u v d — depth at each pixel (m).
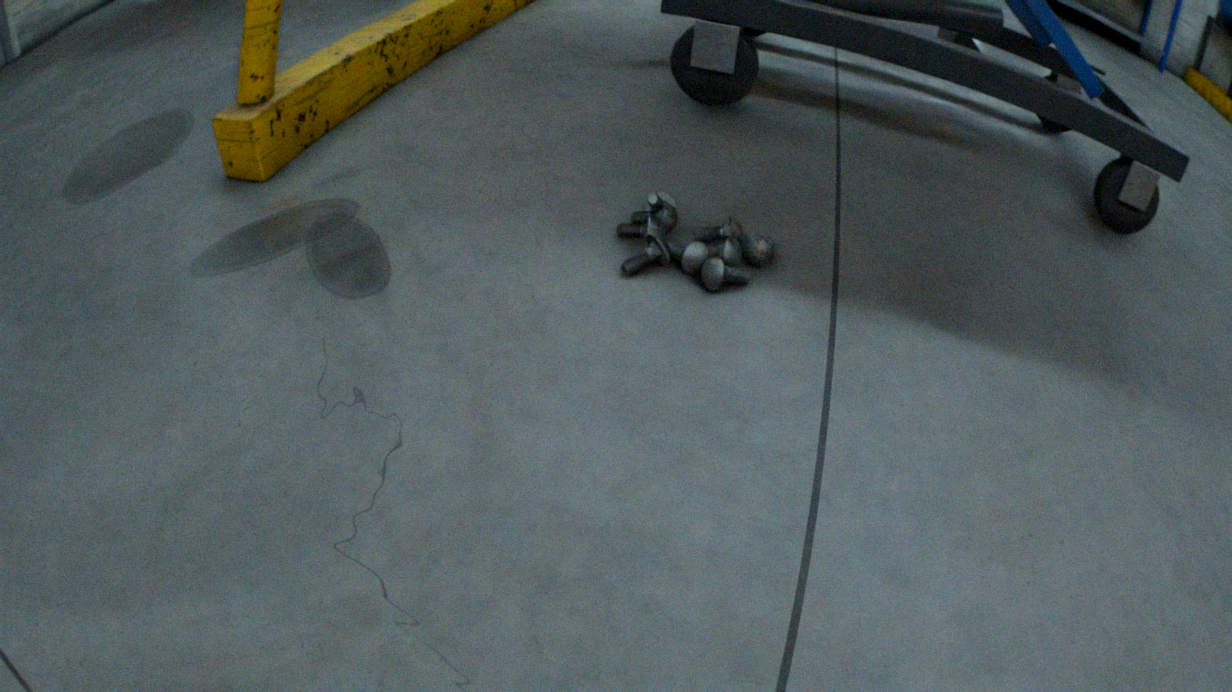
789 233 0.637
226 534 0.362
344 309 0.525
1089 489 0.413
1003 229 0.692
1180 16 2.430
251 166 0.668
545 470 0.423
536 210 0.642
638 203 0.660
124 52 1.312
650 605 0.357
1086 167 0.909
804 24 0.730
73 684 0.252
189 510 0.370
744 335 0.525
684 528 0.396
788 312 0.548
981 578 0.364
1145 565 0.354
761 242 0.574
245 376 0.464
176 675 0.283
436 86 0.886
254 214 0.633
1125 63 2.166
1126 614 0.327
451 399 0.462
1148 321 0.586
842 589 0.364
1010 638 0.329
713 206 0.664
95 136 0.851
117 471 0.382
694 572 0.373
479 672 0.320
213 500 0.379
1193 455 0.434
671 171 0.713
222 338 0.493
